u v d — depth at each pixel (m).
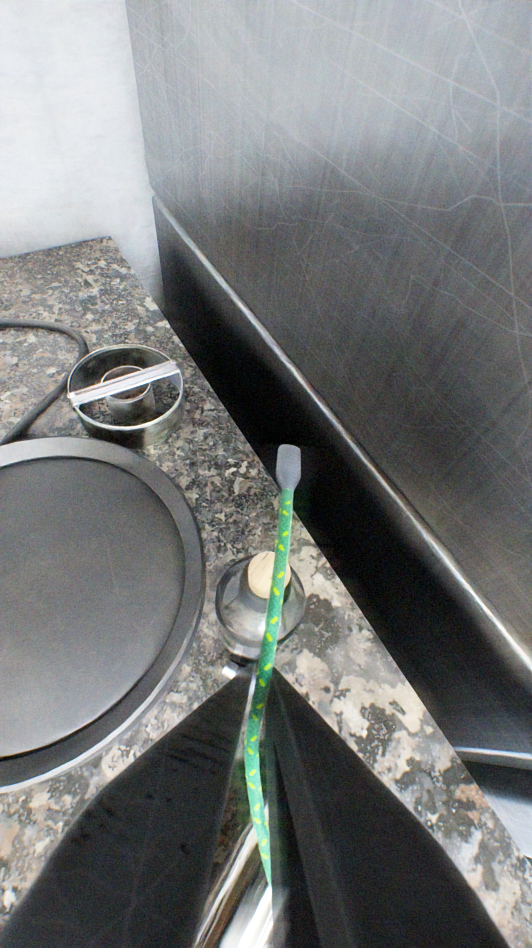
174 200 0.319
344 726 0.213
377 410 0.204
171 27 0.230
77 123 0.341
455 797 0.201
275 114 0.185
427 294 0.152
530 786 0.225
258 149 0.205
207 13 0.199
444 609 0.222
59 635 0.208
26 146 0.336
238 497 0.276
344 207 0.171
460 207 0.129
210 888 0.165
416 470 0.197
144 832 0.056
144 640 0.210
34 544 0.231
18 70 0.302
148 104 0.293
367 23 0.133
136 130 0.365
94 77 0.325
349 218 0.171
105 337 0.343
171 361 0.300
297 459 0.143
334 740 0.084
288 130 0.182
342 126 0.156
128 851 0.053
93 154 0.362
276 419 0.315
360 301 0.184
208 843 0.056
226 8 0.186
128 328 0.351
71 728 0.189
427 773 0.205
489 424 0.151
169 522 0.246
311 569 0.255
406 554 0.233
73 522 0.240
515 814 0.242
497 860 0.191
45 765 0.177
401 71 0.129
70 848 0.051
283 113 0.181
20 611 0.212
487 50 0.108
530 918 0.182
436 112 0.125
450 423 0.167
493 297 0.132
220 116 0.222
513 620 0.180
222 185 0.249
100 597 0.219
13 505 0.242
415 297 0.158
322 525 0.318
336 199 0.173
